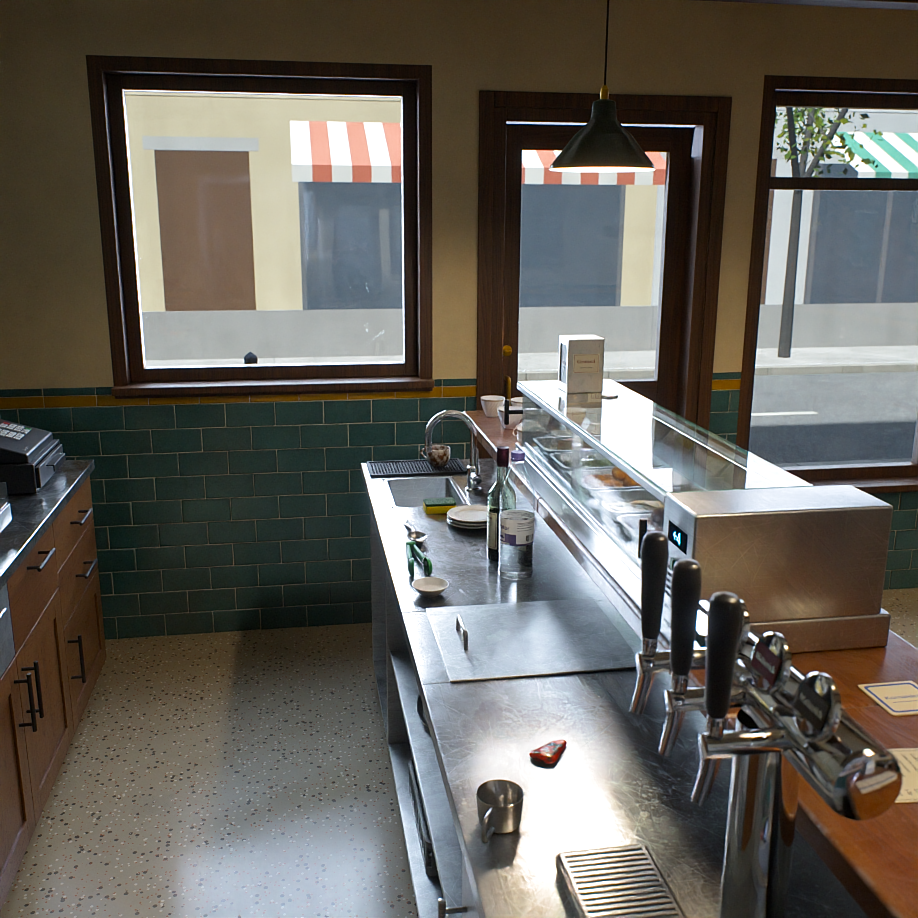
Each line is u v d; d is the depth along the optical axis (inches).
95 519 157.52
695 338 166.93
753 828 43.94
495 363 162.13
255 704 141.65
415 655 78.12
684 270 168.11
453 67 149.58
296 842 110.65
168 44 142.21
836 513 60.61
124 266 151.89
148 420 155.05
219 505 160.35
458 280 157.78
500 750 64.35
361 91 151.36
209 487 159.33
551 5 149.73
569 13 150.46
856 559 61.67
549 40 150.95
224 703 141.90
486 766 62.48
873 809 36.62
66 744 121.14
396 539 105.87
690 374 168.40
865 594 62.43
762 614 61.52
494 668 75.44
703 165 159.75
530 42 150.56
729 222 162.95
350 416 160.37
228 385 153.60
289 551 164.31
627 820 56.99
